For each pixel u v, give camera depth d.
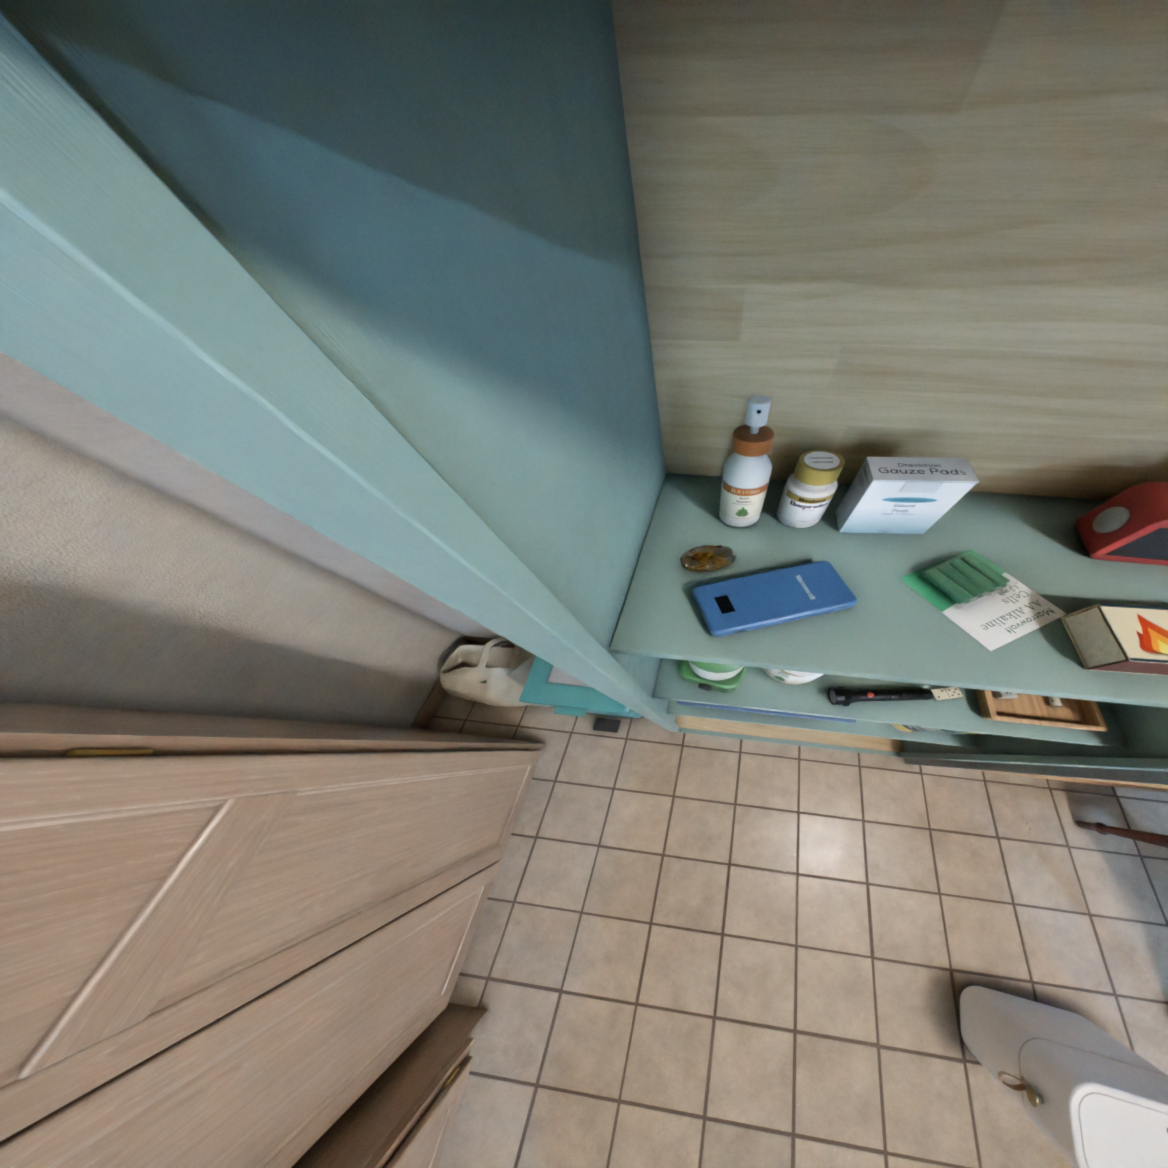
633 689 0.377
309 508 0.086
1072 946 1.012
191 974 0.406
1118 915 1.045
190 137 0.057
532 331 0.149
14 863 0.287
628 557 0.348
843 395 0.337
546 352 0.162
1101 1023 0.933
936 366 0.304
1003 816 1.181
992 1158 0.824
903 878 1.099
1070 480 0.401
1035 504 0.417
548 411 0.171
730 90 0.188
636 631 0.336
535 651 0.216
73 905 0.319
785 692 0.639
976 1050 0.866
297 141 0.070
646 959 1.011
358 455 0.072
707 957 1.011
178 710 0.726
